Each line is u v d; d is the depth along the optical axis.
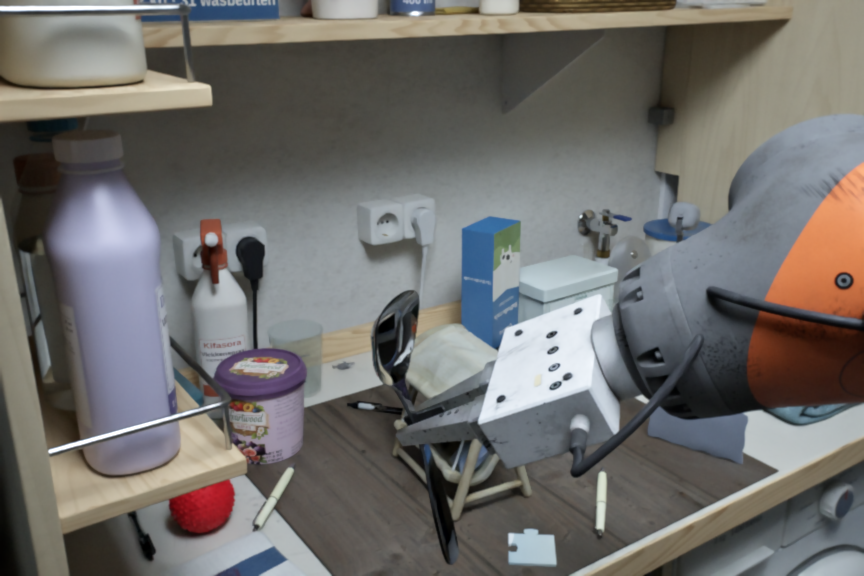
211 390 1.144
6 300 0.495
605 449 0.437
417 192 1.424
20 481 0.530
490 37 1.422
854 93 1.366
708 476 1.015
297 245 1.324
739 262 0.439
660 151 1.715
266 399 1.011
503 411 0.493
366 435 1.113
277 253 1.308
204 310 1.104
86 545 0.905
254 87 1.215
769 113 1.497
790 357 0.427
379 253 1.415
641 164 1.715
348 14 1.063
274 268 1.312
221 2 0.984
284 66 1.232
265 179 1.263
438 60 1.377
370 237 1.348
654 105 1.689
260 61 1.210
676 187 1.777
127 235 0.557
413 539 0.903
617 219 1.587
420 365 0.995
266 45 1.209
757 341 0.431
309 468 1.037
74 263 0.547
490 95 1.455
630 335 0.470
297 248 1.325
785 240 0.425
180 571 0.839
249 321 1.313
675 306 0.454
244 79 1.204
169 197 1.190
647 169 1.729
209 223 1.081
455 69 1.400
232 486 0.935
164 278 1.218
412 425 0.569
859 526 1.287
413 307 0.580
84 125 1.004
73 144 0.546
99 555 0.889
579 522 0.929
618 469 1.030
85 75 0.509
